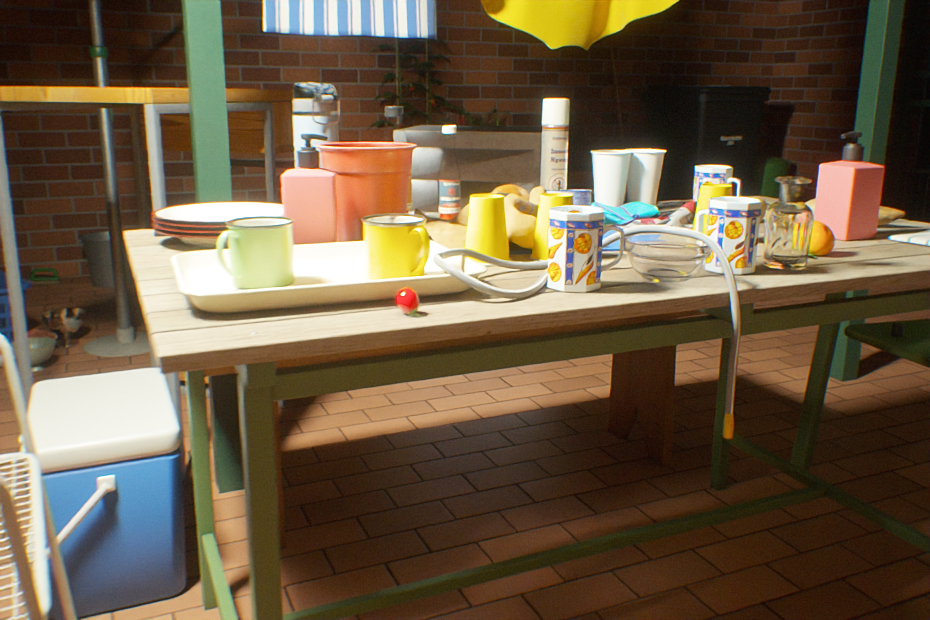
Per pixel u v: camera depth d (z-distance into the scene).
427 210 3.263
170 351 0.818
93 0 3.038
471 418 2.640
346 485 2.187
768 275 1.184
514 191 1.677
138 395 1.789
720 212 1.171
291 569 1.804
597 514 2.049
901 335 2.045
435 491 2.158
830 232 1.319
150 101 1.971
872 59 2.772
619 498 2.131
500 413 2.683
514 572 1.534
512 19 2.227
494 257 1.233
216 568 1.509
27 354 2.276
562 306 1.002
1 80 4.227
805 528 1.995
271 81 4.769
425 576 1.782
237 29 4.632
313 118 1.462
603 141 5.768
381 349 1.861
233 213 1.485
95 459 1.561
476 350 1.004
